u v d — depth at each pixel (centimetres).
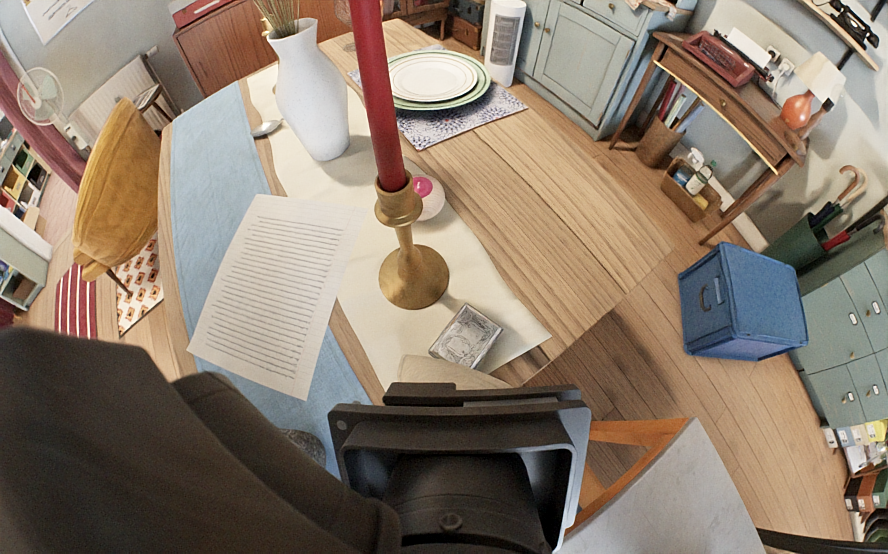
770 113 79.8
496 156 50.8
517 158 50.9
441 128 52.5
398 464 10.4
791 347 91.2
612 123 154.5
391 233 43.4
